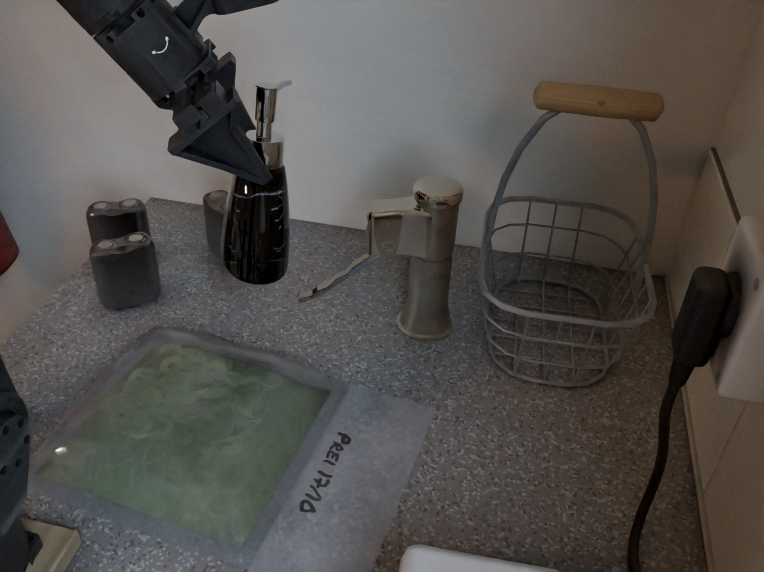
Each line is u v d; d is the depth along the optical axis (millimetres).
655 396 626
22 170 904
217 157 541
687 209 731
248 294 724
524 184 758
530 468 556
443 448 570
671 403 445
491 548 497
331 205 828
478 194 777
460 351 665
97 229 718
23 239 972
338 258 783
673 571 486
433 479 544
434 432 583
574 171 737
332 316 700
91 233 724
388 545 496
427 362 651
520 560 490
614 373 648
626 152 713
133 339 662
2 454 394
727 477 491
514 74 695
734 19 623
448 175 772
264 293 727
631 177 726
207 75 532
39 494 518
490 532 508
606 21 649
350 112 757
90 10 476
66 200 915
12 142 883
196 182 853
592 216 760
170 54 501
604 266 791
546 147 729
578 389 630
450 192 602
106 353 645
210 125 497
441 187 608
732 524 466
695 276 400
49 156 882
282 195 579
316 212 838
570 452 571
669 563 491
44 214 937
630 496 537
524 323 703
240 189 572
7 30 795
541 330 695
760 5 611
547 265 787
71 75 809
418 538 502
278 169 578
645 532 511
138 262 673
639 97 548
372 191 805
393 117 749
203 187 855
